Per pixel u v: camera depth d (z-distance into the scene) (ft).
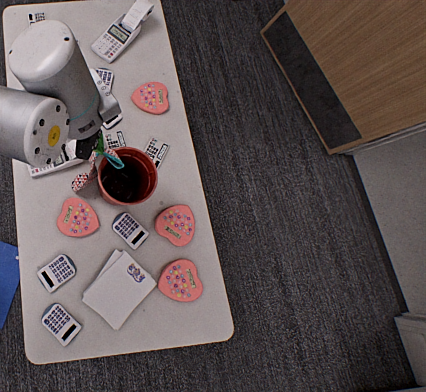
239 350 4.994
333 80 5.354
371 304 5.205
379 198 5.684
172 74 3.554
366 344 5.043
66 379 4.852
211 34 6.557
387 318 5.151
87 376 4.867
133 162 2.960
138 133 3.359
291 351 5.001
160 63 3.589
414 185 5.759
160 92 3.441
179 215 3.081
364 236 5.500
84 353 2.796
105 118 1.710
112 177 3.212
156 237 3.074
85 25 3.709
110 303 2.841
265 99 6.178
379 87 4.720
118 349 2.808
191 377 4.884
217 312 2.902
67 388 4.820
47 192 3.175
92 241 3.054
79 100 1.491
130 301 2.847
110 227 3.093
